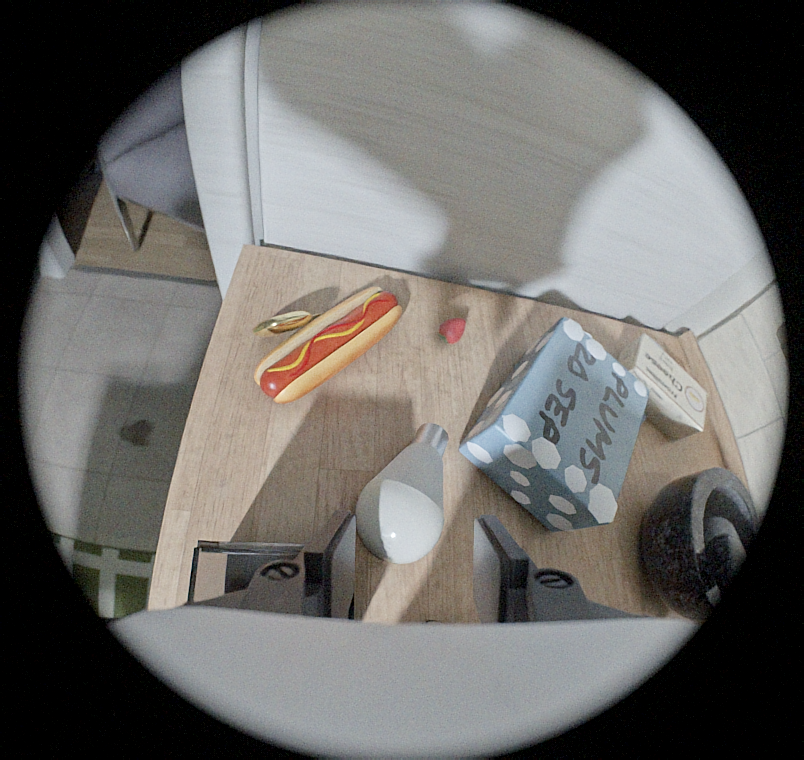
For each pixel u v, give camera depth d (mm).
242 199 303
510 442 231
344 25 184
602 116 233
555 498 237
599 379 281
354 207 314
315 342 264
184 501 214
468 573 244
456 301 370
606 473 238
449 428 295
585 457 239
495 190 298
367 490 211
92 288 1172
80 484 886
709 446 385
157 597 184
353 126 248
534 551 265
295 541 223
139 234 1343
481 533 107
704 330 442
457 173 284
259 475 236
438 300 363
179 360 1154
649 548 266
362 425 275
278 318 250
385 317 295
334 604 86
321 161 273
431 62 208
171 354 1155
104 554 824
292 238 344
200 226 1063
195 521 211
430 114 240
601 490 229
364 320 288
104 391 1029
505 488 274
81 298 1141
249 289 304
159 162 952
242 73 213
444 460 280
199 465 227
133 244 1263
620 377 290
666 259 362
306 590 78
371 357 307
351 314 287
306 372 250
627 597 266
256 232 349
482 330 361
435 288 370
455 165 278
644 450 348
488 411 283
